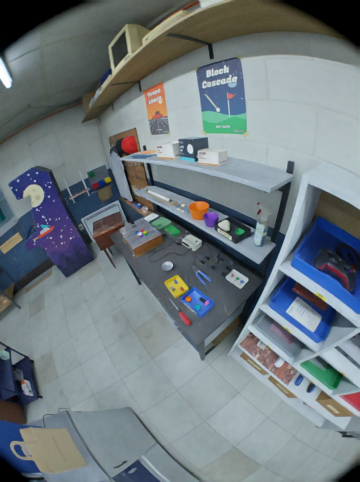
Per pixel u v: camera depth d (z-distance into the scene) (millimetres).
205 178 949
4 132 832
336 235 459
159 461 505
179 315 862
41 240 1768
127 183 1896
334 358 357
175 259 1172
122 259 2502
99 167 2366
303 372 521
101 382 1222
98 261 2541
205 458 634
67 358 1388
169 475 380
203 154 587
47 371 1224
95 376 1265
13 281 2038
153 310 1817
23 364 1134
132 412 951
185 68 495
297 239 441
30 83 366
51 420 340
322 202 464
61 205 1767
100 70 796
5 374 731
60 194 1931
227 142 674
